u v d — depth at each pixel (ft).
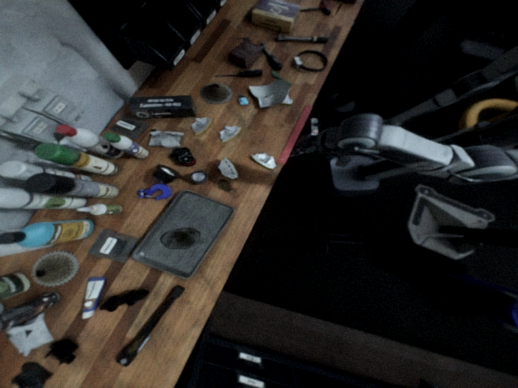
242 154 2.141
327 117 5.524
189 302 1.745
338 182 4.141
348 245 4.665
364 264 4.582
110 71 1.905
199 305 1.745
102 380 1.562
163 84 2.287
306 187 4.952
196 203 1.967
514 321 3.319
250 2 2.722
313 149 1.303
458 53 6.567
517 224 5.136
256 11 2.469
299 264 4.473
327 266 4.508
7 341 1.579
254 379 2.759
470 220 5.022
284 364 3.347
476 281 4.138
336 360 4.064
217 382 2.647
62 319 1.643
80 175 1.825
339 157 1.288
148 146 2.083
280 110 2.319
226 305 4.165
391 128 0.985
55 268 1.663
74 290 1.702
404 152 1.034
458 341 4.318
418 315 4.390
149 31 1.816
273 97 2.262
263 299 4.235
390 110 5.750
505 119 1.942
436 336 4.309
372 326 4.263
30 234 1.317
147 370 1.600
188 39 1.859
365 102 5.754
